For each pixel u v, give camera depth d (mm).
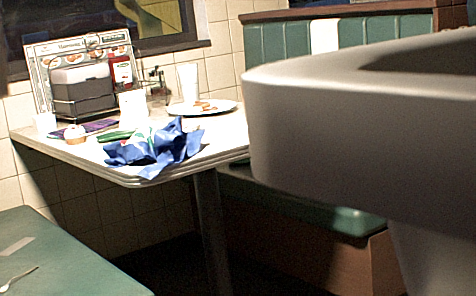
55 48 2299
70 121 2289
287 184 167
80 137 1828
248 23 2890
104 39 2422
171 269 2705
